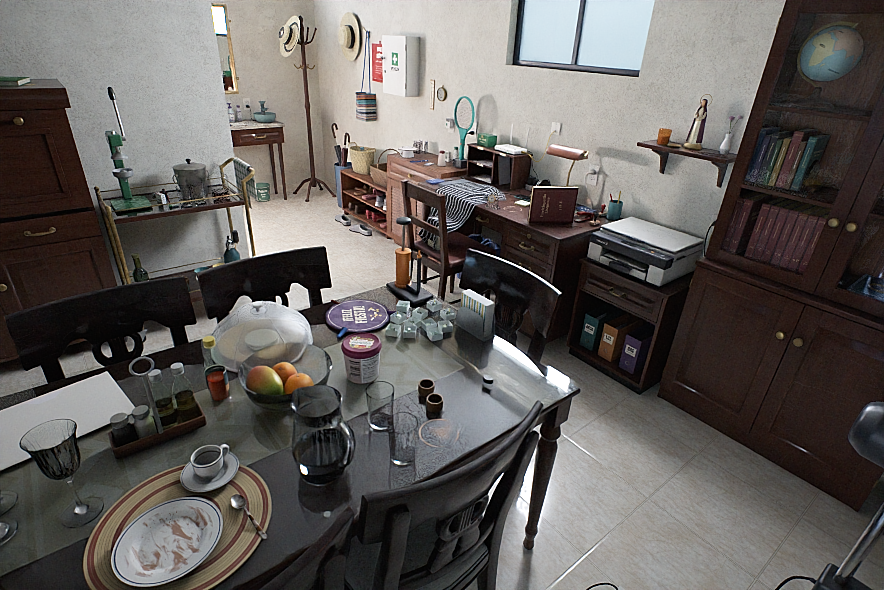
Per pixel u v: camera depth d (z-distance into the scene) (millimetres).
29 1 2352
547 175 3247
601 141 2871
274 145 5355
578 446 2272
